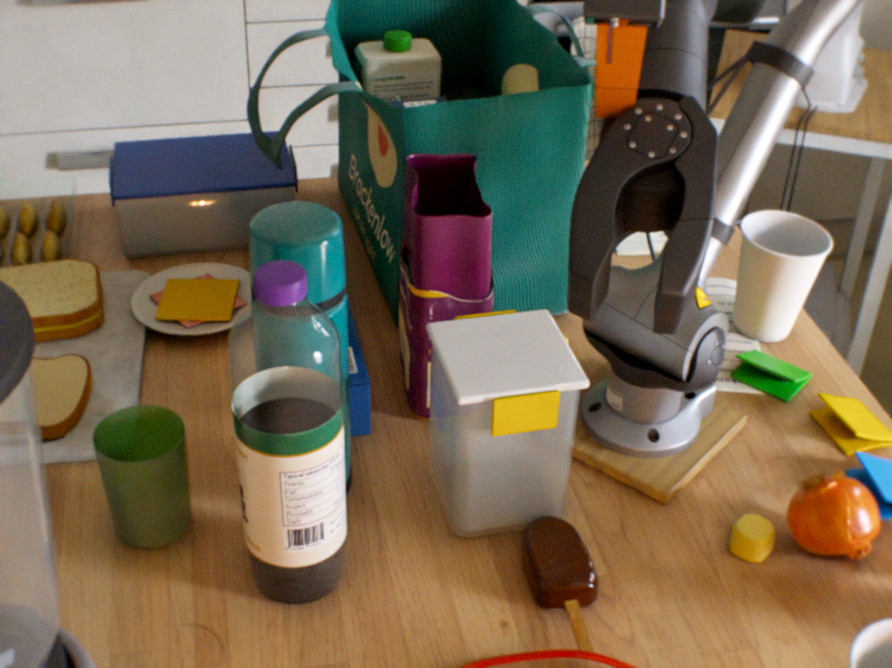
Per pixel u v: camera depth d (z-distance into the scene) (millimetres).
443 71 1387
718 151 973
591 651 839
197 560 917
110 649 842
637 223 733
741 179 967
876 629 737
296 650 847
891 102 2186
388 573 912
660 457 1016
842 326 2592
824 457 1041
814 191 2936
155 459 1014
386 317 1205
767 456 1040
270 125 2556
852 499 901
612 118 715
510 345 913
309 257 829
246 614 874
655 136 693
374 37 1331
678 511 979
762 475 1019
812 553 942
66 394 1050
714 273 1295
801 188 2923
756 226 1182
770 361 1139
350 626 867
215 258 1292
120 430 1031
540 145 1101
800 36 953
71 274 1186
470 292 994
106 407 1057
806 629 876
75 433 1026
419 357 1024
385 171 1225
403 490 991
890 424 1082
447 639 860
